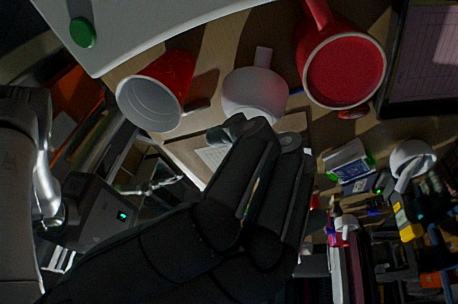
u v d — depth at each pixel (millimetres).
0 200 89
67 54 960
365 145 343
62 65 940
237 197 59
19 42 832
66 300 51
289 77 253
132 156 1684
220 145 111
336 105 173
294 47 185
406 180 314
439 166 1169
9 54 561
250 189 61
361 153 317
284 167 87
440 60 175
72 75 967
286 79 256
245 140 74
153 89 232
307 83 158
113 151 909
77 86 1011
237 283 57
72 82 974
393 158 320
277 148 81
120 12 83
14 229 90
